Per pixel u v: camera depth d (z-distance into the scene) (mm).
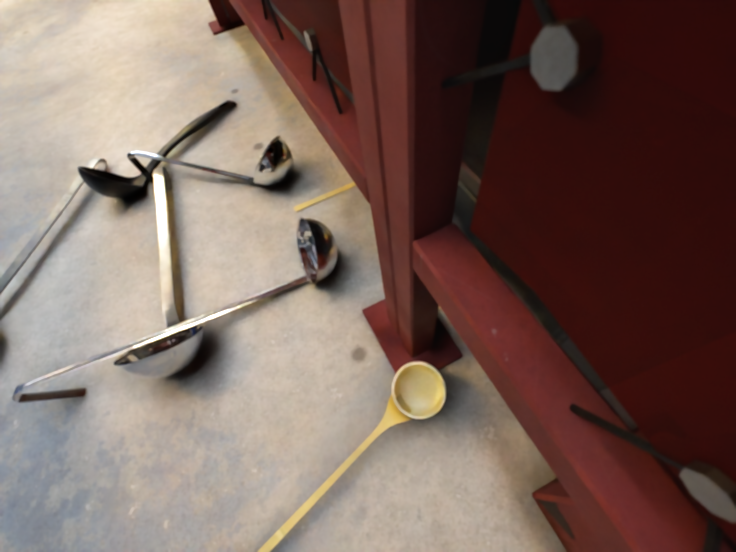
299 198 577
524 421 163
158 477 377
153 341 448
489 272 185
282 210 567
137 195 629
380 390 399
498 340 165
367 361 418
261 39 380
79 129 770
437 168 162
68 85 888
